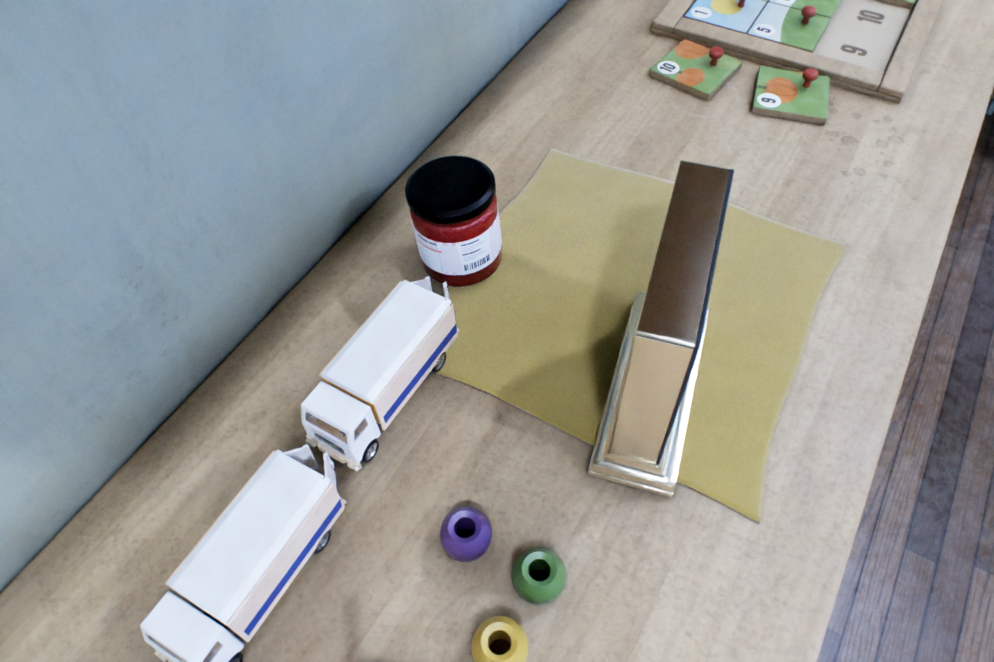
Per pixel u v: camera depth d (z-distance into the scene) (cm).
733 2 77.8
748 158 65.0
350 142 56.9
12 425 40.2
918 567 132.3
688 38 75.4
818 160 64.7
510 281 57.1
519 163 65.3
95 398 44.6
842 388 50.8
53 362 40.9
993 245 177.8
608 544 44.6
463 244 52.7
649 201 62.0
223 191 47.1
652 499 46.3
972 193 188.6
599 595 42.8
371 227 61.0
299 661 41.1
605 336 53.8
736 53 73.8
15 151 34.3
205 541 39.9
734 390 50.8
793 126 67.5
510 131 68.0
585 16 79.2
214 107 43.7
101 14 35.3
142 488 47.5
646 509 45.9
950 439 147.3
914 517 137.8
